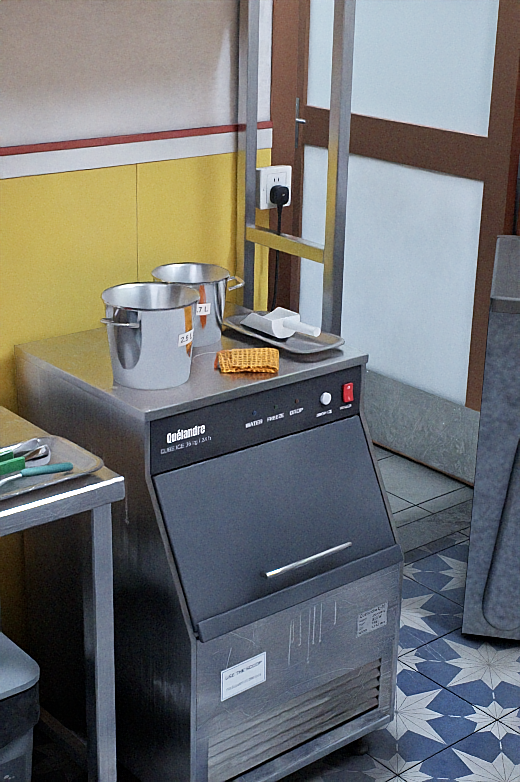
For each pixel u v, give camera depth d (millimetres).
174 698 2185
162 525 2114
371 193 3862
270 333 2438
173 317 2119
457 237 3628
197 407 2137
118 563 2241
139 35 2402
